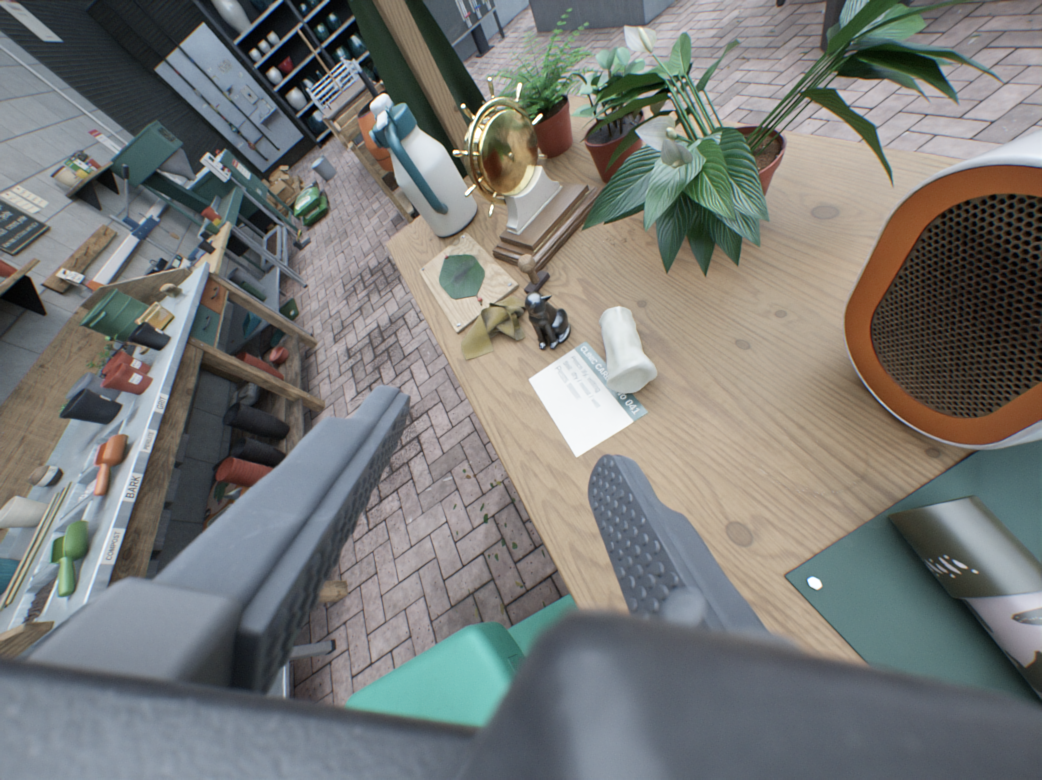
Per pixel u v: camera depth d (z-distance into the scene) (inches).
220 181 152.85
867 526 11.05
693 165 12.95
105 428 57.35
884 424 12.16
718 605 2.51
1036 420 7.73
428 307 28.73
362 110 73.92
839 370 13.54
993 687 8.69
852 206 16.54
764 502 12.60
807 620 10.73
